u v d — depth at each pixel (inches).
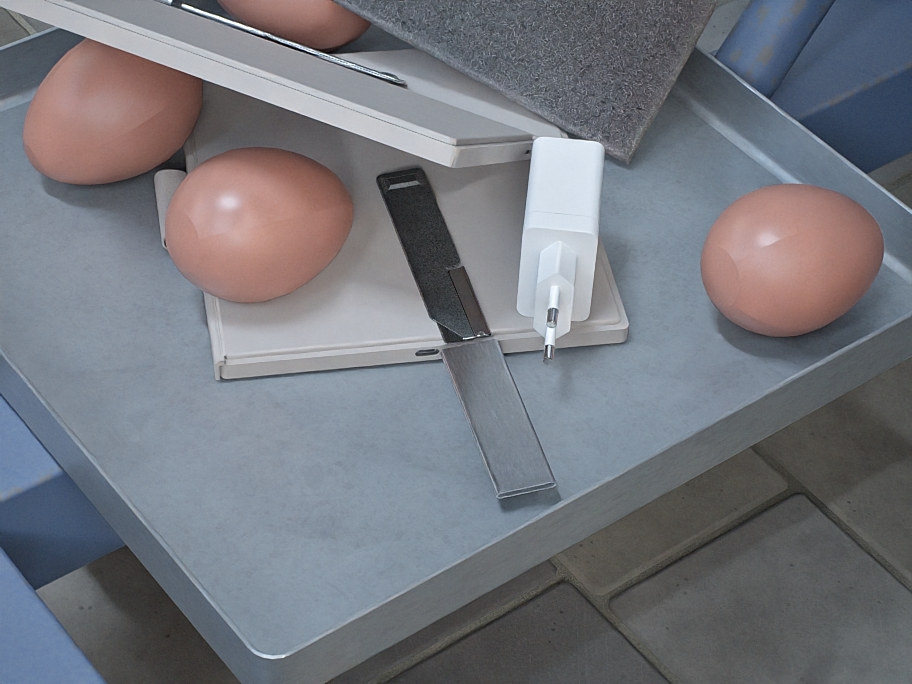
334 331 34.81
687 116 39.66
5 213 37.12
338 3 38.66
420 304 35.31
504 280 35.78
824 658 39.91
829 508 42.53
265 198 33.68
